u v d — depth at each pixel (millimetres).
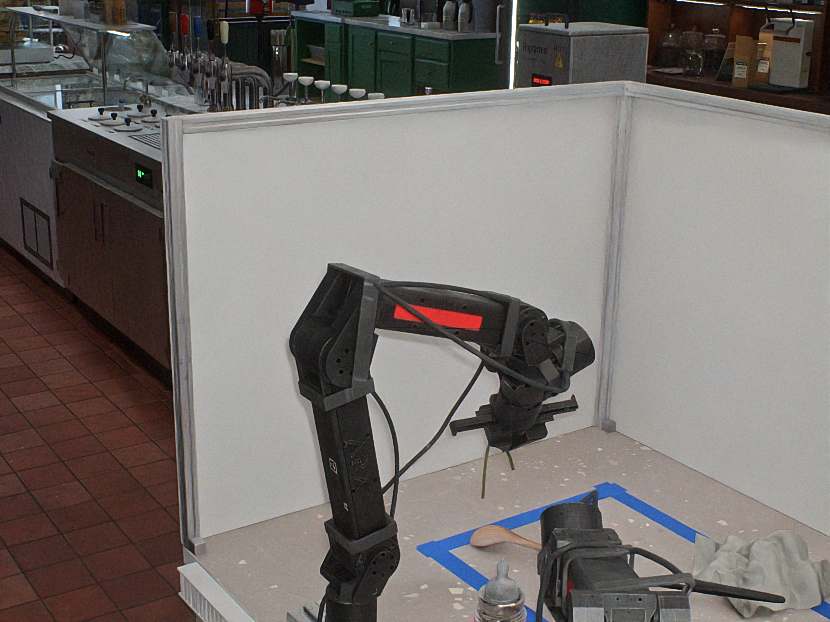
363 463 1332
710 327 1887
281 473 1771
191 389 1622
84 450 3980
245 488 1741
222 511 1729
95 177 4704
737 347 1847
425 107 1715
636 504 1848
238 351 1671
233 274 1633
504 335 1386
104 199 4570
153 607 3086
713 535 1758
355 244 1735
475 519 1794
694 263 1893
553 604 1135
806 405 1754
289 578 1623
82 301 5370
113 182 4587
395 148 1729
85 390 4480
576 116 1911
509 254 1909
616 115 1954
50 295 5582
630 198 1988
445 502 1845
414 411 1885
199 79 4344
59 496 3660
